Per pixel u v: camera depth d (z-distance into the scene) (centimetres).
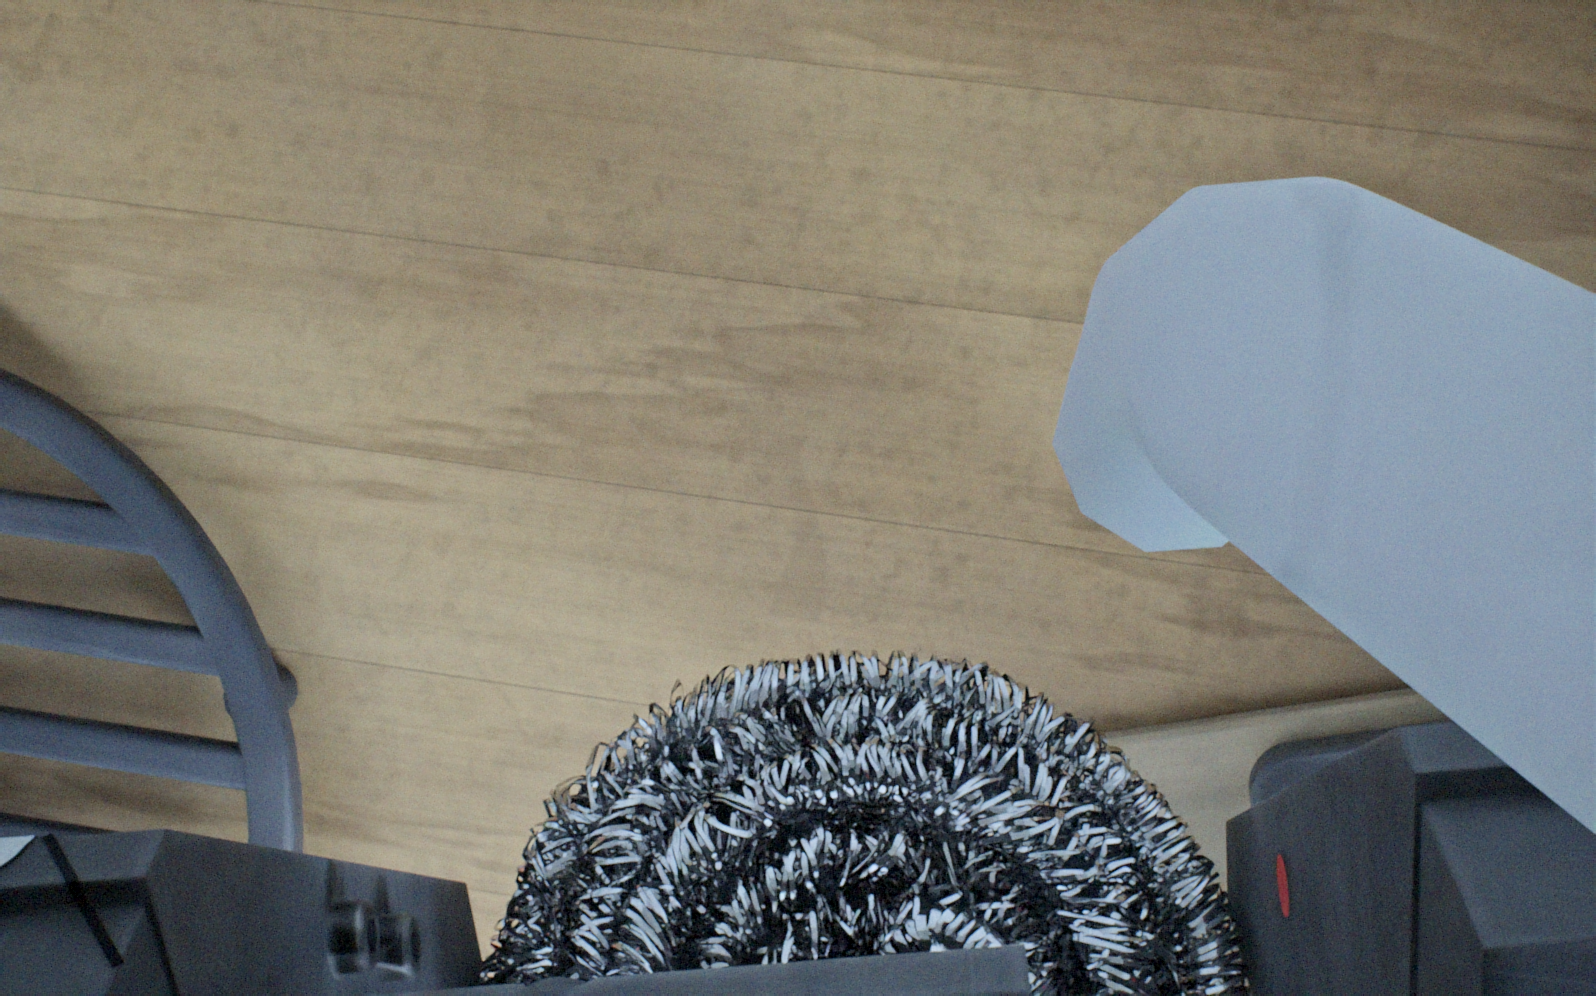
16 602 41.2
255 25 41.2
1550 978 12.2
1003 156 39.6
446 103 40.9
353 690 42.1
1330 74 38.7
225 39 41.3
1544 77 38.2
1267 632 39.6
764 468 40.6
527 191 40.8
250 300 41.7
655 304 40.7
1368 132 38.6
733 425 40.6
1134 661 40.0
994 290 39.8
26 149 42.1
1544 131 38.2
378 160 41.1
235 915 15.4
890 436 40.3
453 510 41.5
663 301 40.6
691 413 40.7
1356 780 15.1
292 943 16.6
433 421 41.4
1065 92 39.3
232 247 41.7
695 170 40.3
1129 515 6.4
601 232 40.7
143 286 42.0
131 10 41.5
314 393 41.7
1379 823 14.5
